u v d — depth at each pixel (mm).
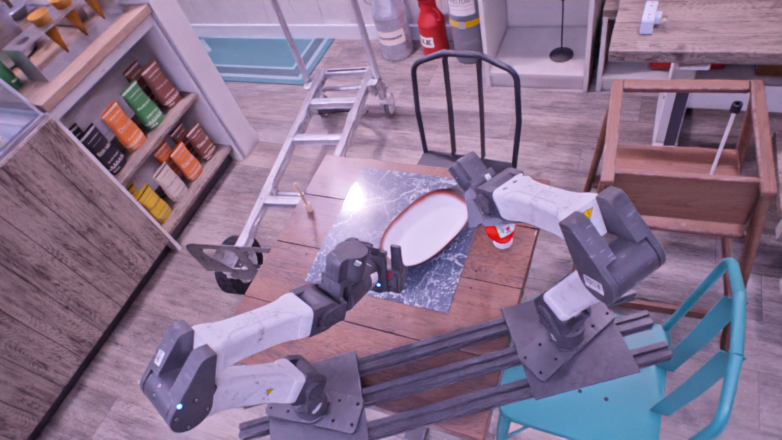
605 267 640
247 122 2773
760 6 1502
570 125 2417
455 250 1226
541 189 757
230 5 3472
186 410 696
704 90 1406
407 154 2550
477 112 2619
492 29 2565
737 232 1362
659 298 1817
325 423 997
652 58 1510
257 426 1048
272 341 801
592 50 2441
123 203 2162
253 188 2659
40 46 2103
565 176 2241
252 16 3480
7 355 1830
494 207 847
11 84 1892
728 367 863
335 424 992
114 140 2366
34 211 1838
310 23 3349
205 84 2462
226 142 2723
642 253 650
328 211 1402
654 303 1646
